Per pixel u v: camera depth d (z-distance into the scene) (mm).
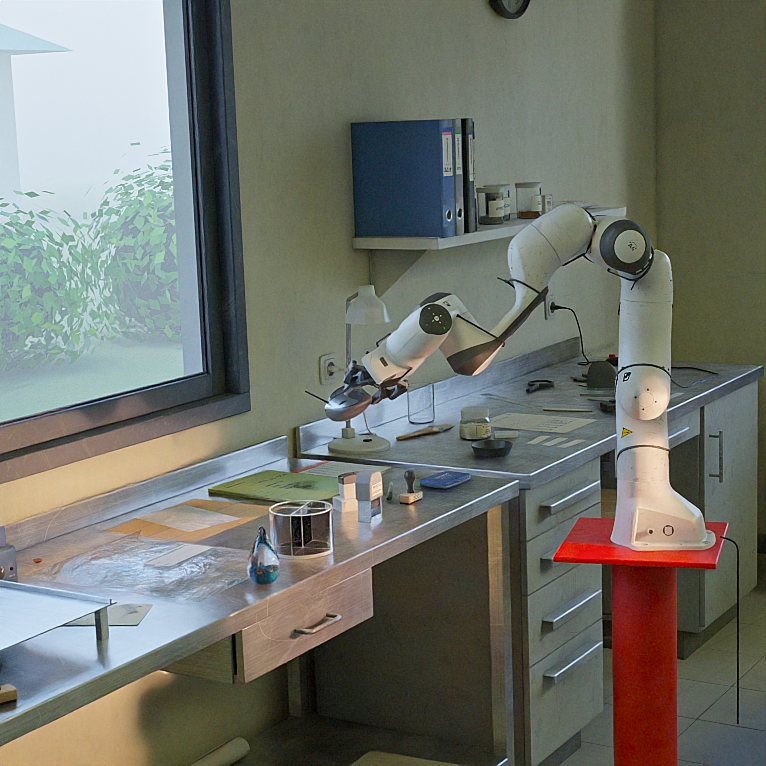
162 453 3836
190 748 3997
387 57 4603
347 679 4352
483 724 4144
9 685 2518
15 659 2709
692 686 4968
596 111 5858
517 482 3882
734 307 6299
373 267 4588
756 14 6065
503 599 3900
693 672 5090
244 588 3070
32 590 2883
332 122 4380
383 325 4669
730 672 5078
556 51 5545
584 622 4323
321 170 4347
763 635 5418
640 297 3350
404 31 4675
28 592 2875
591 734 4617
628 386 3325
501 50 5198
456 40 4941
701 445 5048
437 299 3277
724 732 4595
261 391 4168
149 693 3847
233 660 2984
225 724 4117
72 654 2723
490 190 4781
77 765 3641
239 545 3382
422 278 4847
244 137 4043
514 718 4091
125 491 3691
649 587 3436
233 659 2986
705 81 6212
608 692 4944
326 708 4407
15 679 2610
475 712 4151
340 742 4109
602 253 3285
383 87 4594
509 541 4013
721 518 5219
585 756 4462
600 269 5970
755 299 6249
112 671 2641
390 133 4387
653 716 3485
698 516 3425
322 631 3192
